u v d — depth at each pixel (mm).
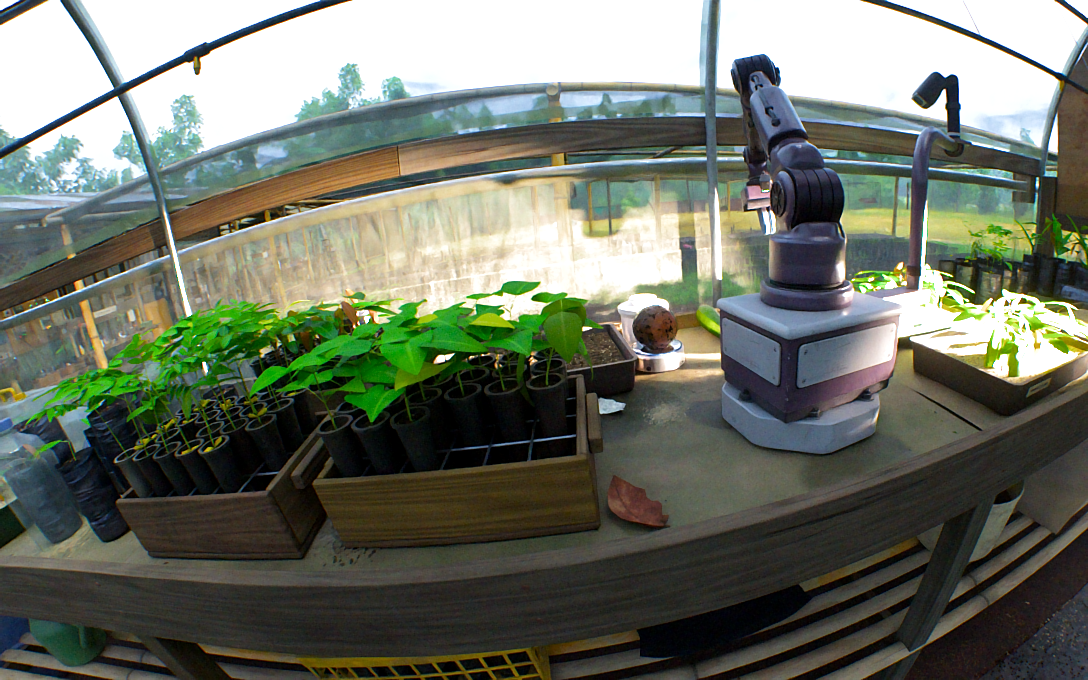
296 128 2232
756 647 722
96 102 271
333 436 355
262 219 11169
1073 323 619
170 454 289
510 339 394
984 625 886
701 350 921
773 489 474
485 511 395
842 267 526
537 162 7455
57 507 244
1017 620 862
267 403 432
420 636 333
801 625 1031
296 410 448
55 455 280
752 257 6113
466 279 6342
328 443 356
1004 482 509
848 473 489
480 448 435
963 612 697
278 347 678
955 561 553
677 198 23962
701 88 2942
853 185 37769
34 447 228
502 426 443
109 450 303
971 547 554
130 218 2548
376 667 571
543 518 411
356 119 2370
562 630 370
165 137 14162
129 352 251
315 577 296
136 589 225
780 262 534
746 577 405
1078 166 1191
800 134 532
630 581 366
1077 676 626
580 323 431
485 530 403
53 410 173
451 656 540
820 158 514
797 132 528
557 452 468
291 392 462
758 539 388
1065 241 1075
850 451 532
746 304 567
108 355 4800
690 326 1077
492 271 6724
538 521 411
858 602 850
